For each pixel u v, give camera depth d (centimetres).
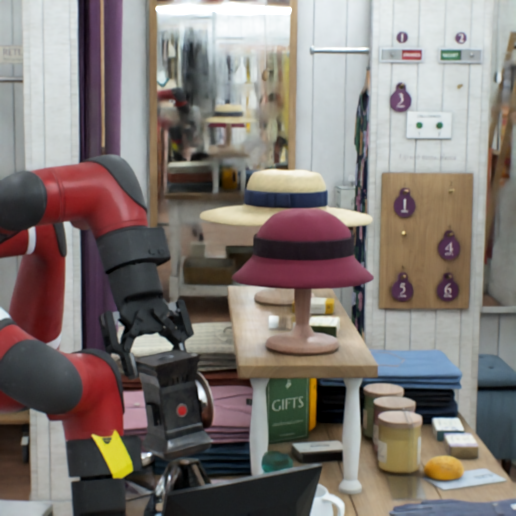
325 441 251.7
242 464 235.6
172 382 184.8
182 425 179.0
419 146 400.4
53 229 221.9
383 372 268.6
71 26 389.5
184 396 178.9
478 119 400.0
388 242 403.3
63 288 232.9
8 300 532.0
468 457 247.2
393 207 401.6
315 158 528.8
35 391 161.4
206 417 181.7
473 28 395.5
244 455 235.3
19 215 180.9
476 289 408.3
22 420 488.1
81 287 413.4
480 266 407.2
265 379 222.6
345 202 518.6
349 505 220.1
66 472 411.5
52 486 412.0
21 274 230.9
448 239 403.3
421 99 398.2
